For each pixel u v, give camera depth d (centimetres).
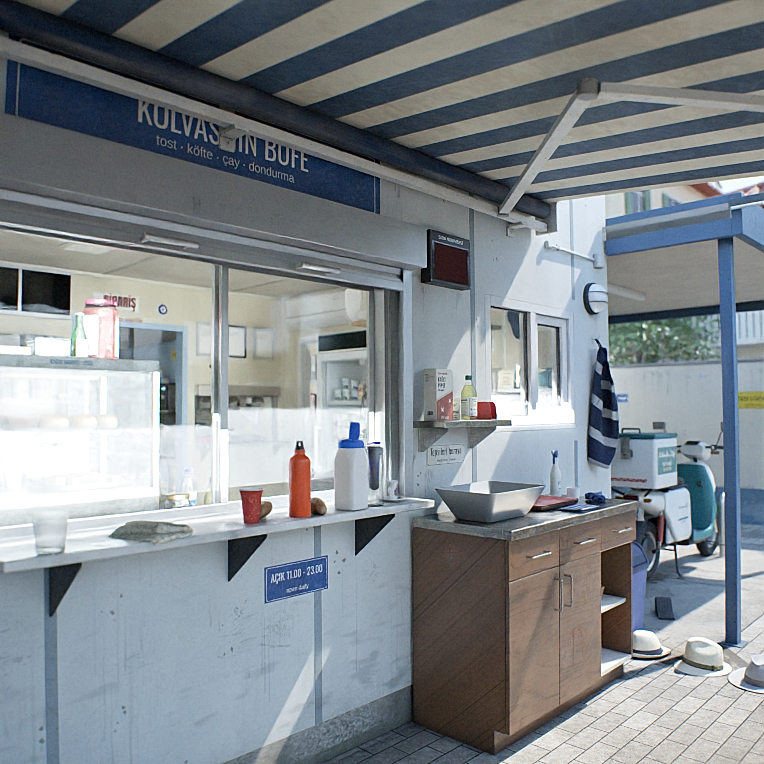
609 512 323.4
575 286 415.5
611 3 166.6
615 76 208.5
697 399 837.9
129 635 209.9
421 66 210.8
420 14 178.1
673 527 534.0
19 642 186.9
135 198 198.3
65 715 194.8
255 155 249.7
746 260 500.4
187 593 224.8
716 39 180.7
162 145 223.1
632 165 297.5
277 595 250.4
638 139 263.4
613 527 329.2
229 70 221.1
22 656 187.2
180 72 214.4
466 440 333.7
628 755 264.7
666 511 528.6
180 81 216.1
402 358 298.4
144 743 211.7
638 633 378.1
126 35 198.7
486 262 350.4
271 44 200.5
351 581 277.1
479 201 332.7
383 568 290.3
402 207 306.3
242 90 230.9
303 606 259.1
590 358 425.9
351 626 276.2
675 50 188.9
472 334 339.6
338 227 255.3
